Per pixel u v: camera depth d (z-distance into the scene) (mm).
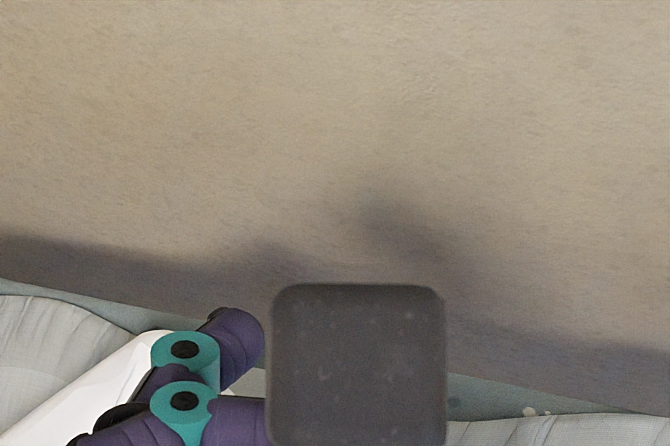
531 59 468
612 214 547
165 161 669
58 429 414
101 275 879
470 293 677
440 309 111
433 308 111
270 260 739
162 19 540
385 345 110
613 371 700
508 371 758
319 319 111
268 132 596
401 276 690
